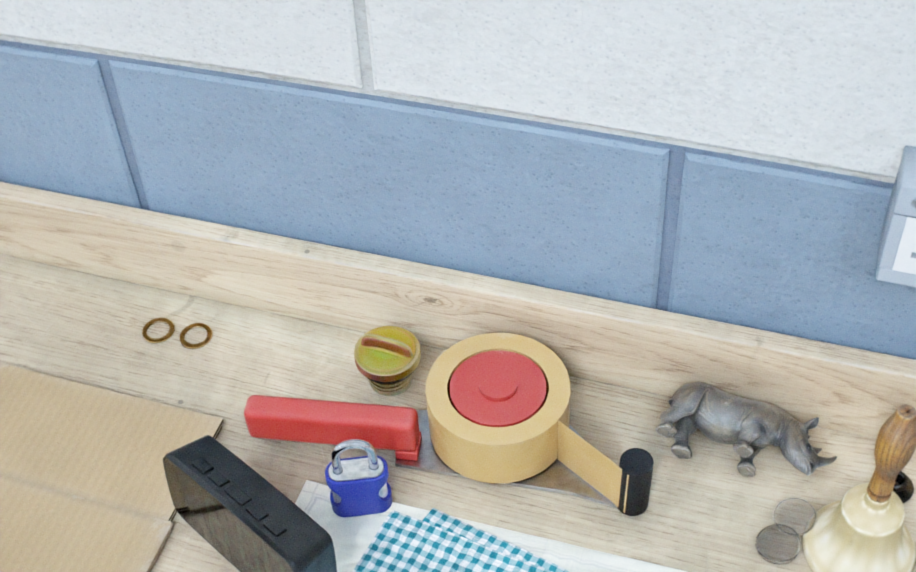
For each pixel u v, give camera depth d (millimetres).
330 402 944
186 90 959
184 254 1050
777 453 949
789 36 764
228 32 902
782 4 749
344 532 916
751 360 932
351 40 873
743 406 932
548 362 951
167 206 1067
